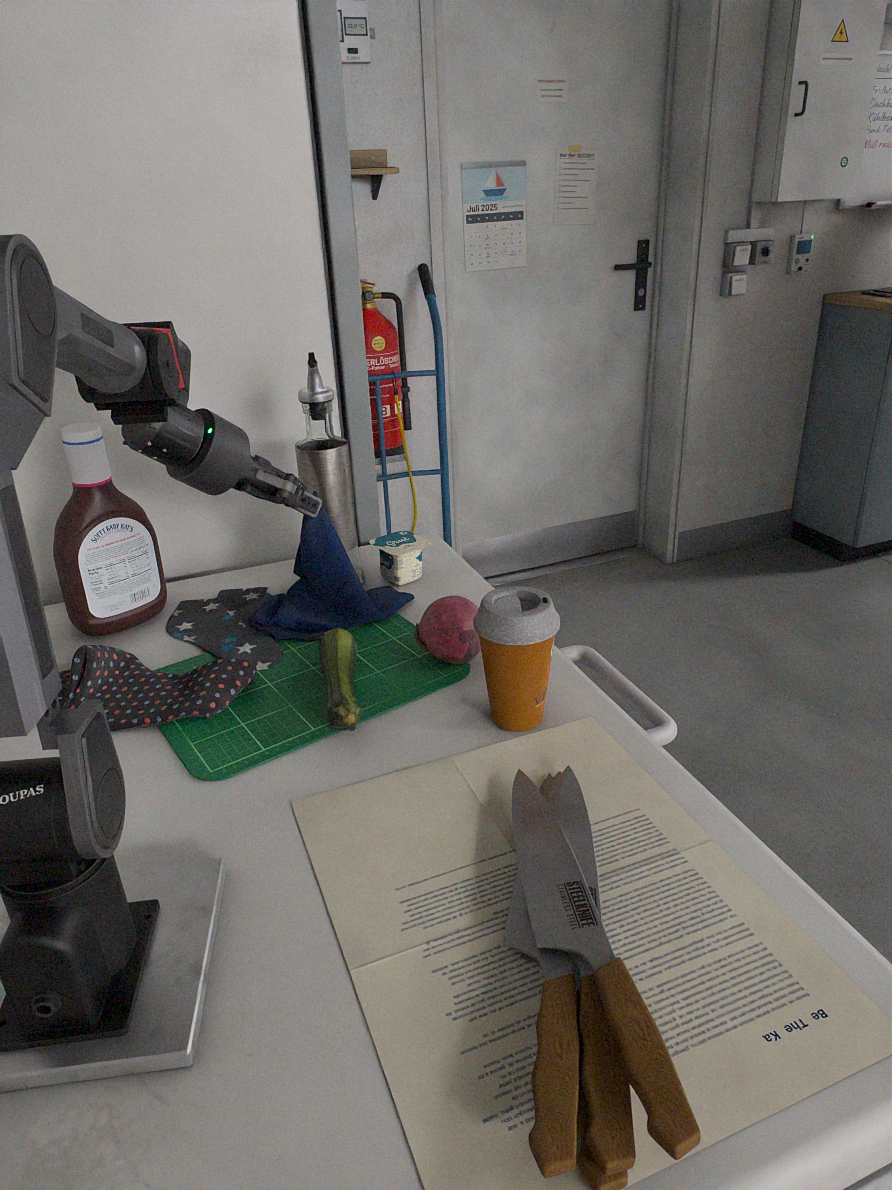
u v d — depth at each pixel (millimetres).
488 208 2515
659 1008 505
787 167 2500
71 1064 473
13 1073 469
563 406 2888
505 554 3041
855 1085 459
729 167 2570
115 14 875
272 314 1054
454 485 2647
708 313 2751
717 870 603
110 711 806
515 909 565
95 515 899
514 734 761
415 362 2437
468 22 2295
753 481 3119
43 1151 444
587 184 2604
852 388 2860
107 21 875
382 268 2295
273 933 568
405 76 2126
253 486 846
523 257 2617
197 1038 496
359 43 2037
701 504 3067
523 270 2638
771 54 2443
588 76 2475
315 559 946
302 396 938
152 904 570
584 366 2857
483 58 2346
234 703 820
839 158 2555
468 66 2339
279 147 982
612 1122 422
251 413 1093
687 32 2462
